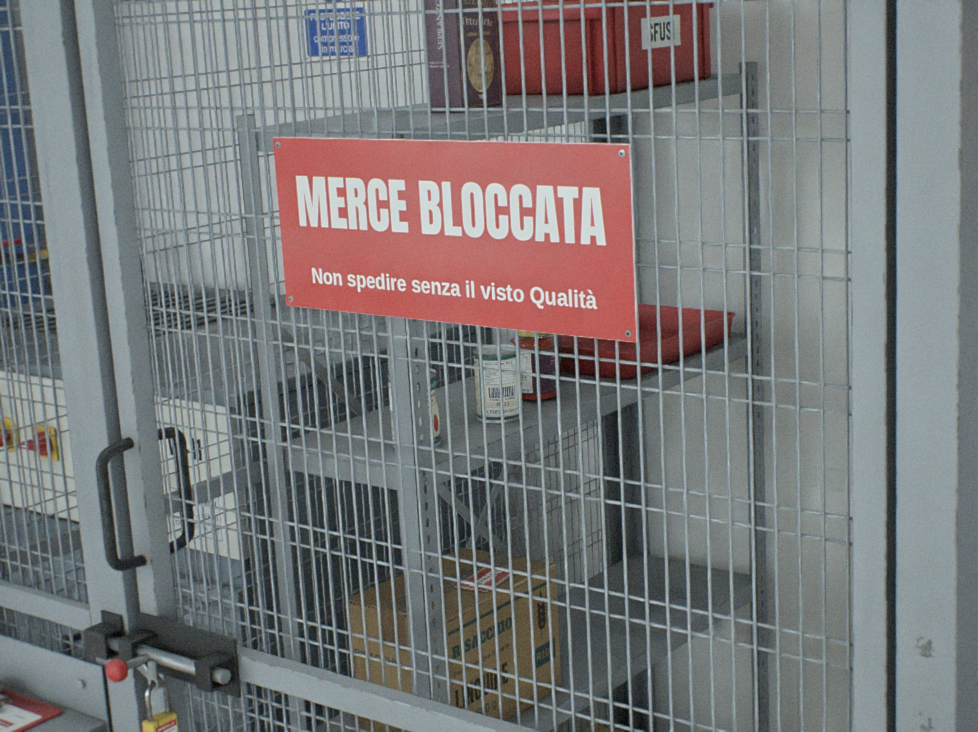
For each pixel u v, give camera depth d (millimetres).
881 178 1260
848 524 1368
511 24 2776
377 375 1659
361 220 1606
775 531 1412
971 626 1316
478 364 2600
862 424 1314
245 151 2437
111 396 1892
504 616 2637
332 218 1629
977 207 1242
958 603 1289
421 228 1562
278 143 1651
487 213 1510
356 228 1612
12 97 3978
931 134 1218
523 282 1501
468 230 1527
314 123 2468
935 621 1300
